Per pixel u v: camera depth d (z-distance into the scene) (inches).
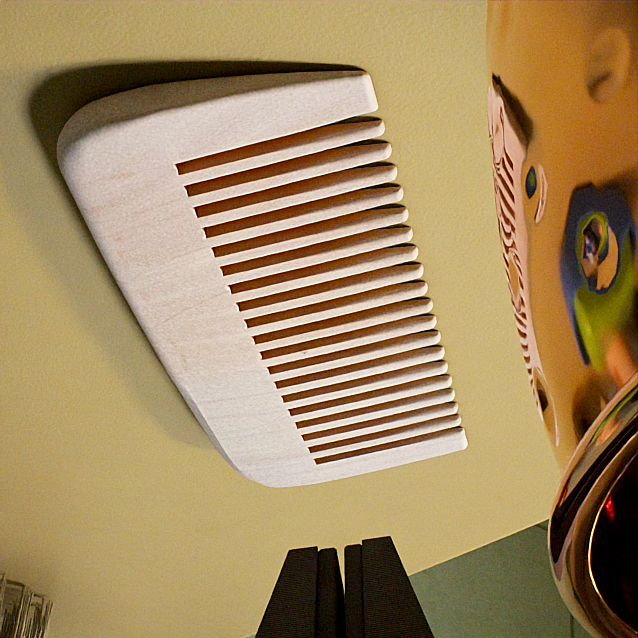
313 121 7.27
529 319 3.46
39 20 6.90
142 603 14.36
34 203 8.30
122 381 10.15
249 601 14.01
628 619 3.69
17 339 9.74
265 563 13.04
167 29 6.91
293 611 4.57
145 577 13.66
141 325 8.86
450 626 29.78
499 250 8.37
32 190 8.19
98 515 12.38
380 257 8.39
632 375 2.81
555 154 3.14
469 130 7.43
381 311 8.90
